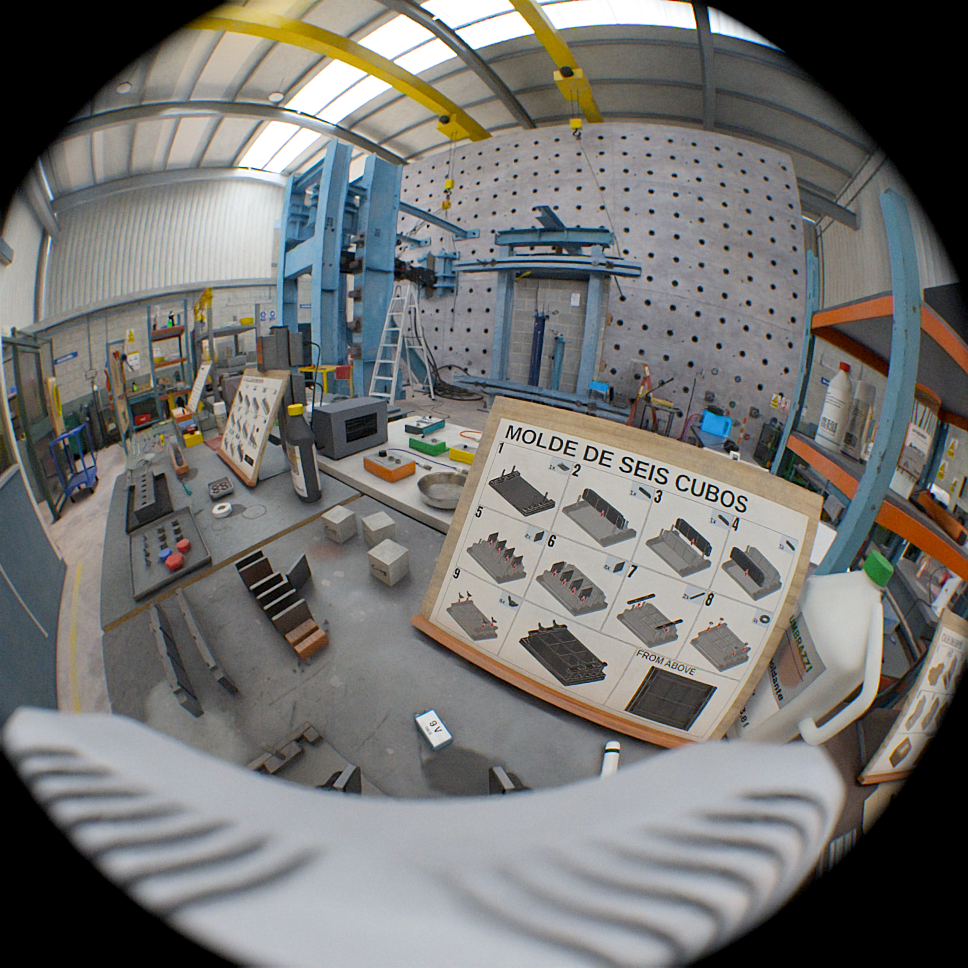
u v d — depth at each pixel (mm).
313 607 411
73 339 1912
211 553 471
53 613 505
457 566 387
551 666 309
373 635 383
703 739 195
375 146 5426
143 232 3631
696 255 3355
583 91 1958
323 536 574
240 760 175
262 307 5640
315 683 298
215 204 5276
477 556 377
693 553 258
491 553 369
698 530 259
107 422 3233
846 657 86
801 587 197
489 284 5939
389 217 3975
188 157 2684
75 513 1423
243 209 6300
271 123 3124
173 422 1583
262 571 416
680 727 216
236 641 321
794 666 149
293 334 822
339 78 2177
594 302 3630
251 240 7320
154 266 4707
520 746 250
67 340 1782
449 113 3402
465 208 5365
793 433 438
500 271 4205
